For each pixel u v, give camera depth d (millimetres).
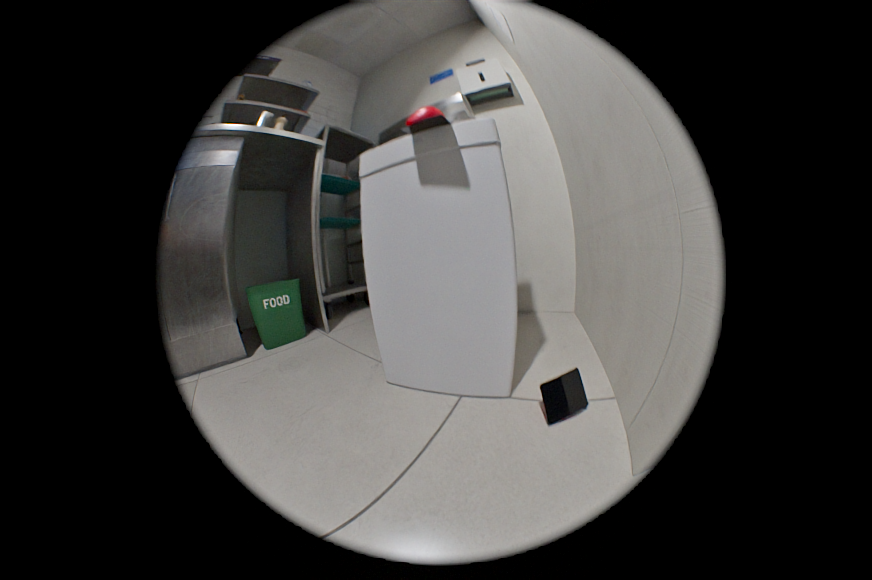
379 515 62
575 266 624
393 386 356
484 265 271
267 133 307
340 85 938
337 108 1023
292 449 124
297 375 347
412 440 207
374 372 411
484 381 296
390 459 164
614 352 232
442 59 677
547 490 75
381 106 1012
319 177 718
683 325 53
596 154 238
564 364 339
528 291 746
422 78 793
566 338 456
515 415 236
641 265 160
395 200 301
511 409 253
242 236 601
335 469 122
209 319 210
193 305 150
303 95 571
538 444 160
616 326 244
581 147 307
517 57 380
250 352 392
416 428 234
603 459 74
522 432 194
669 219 76
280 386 279
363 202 322
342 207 1306
